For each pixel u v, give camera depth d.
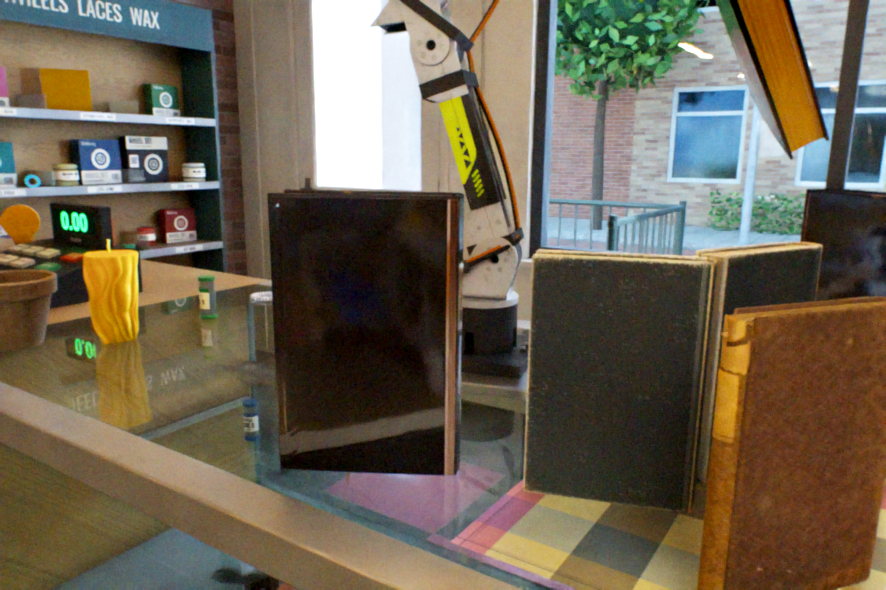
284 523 0.503
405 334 0.555
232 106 3.908
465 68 0.835
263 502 0.533
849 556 0.428
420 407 0.567
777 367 0.373
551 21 2.882
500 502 0.535
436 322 0.552
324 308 0.554
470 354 0.837
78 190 2.953
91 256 0.930
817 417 0.392
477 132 0.792
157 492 0.569
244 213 4.077
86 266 0.946
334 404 0.571
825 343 0.382
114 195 3.360
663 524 0.506
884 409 0.411
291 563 0.486
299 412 0.576
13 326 0.906
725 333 0.365
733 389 0.369
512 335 0.849
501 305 0.826
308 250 0.545
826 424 0.396
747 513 0.388
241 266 4.110
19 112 2.717
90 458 0.623
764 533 0.396
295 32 3.613
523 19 2.892
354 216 0.537
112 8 2.983
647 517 0.515
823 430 0.396
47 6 2.759
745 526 0.389
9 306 0.893
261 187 3.957
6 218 1.476
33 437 0.681
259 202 3.988
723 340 0.373
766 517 0.394
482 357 0.825
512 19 2.919
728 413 0.373
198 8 3.340
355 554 0.465
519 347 0.870
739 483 0.382
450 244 0.539
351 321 0.555
